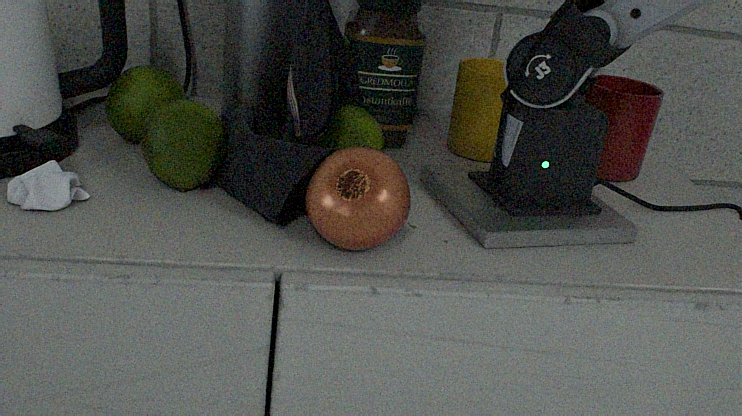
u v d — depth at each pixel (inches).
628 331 21.19
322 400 21.04
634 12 21.12
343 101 27.68
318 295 19.51
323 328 19.98
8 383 19.61
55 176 21.54
